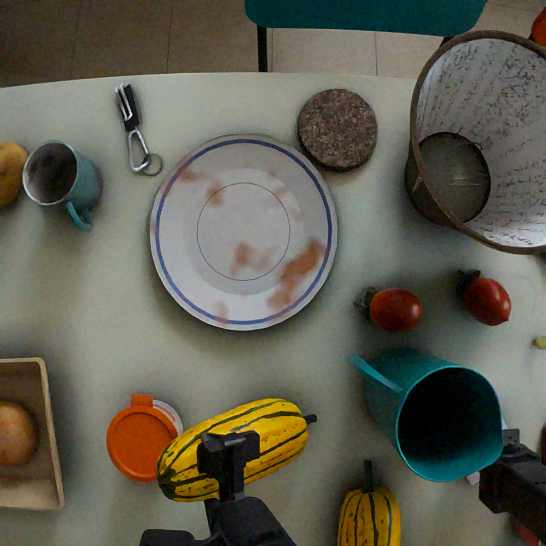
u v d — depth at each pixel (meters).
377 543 0.548
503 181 0.608
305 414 0.636
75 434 0.638
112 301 0.644
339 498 0.632
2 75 1.424
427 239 0.642
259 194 0.639
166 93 0.653
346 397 0.637
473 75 0.516
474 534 0.627
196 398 0.638
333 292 0.641
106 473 0.636
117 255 0.646
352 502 0.578
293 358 0.639
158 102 0.652
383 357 0.617
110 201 0.648
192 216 0.639
